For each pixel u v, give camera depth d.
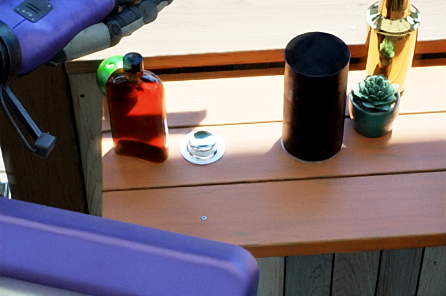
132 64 1.865
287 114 1.958
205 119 2.079
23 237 0.871
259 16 2.175
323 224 1.924
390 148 2.028
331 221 1.928
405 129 2.056
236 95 2.115
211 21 2.168
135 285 0.860
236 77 2.145
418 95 2.108
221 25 2.161
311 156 1.994
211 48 2.122
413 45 2.020
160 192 1.973
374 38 2.005
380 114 1.991
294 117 1.945
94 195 2.405
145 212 1.946
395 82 2.070
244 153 2.026
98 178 2.368
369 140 2.041
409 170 1.996
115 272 0.861
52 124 2.234
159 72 2.171
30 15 1.512
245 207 1.949
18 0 1.528
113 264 0.860
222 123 2.073
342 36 2.137
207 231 1.918
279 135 2.051
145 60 2.120
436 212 1.936
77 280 0.869
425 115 2.077
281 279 2.651
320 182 1.981
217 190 1.974
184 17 2.176
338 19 2.166
